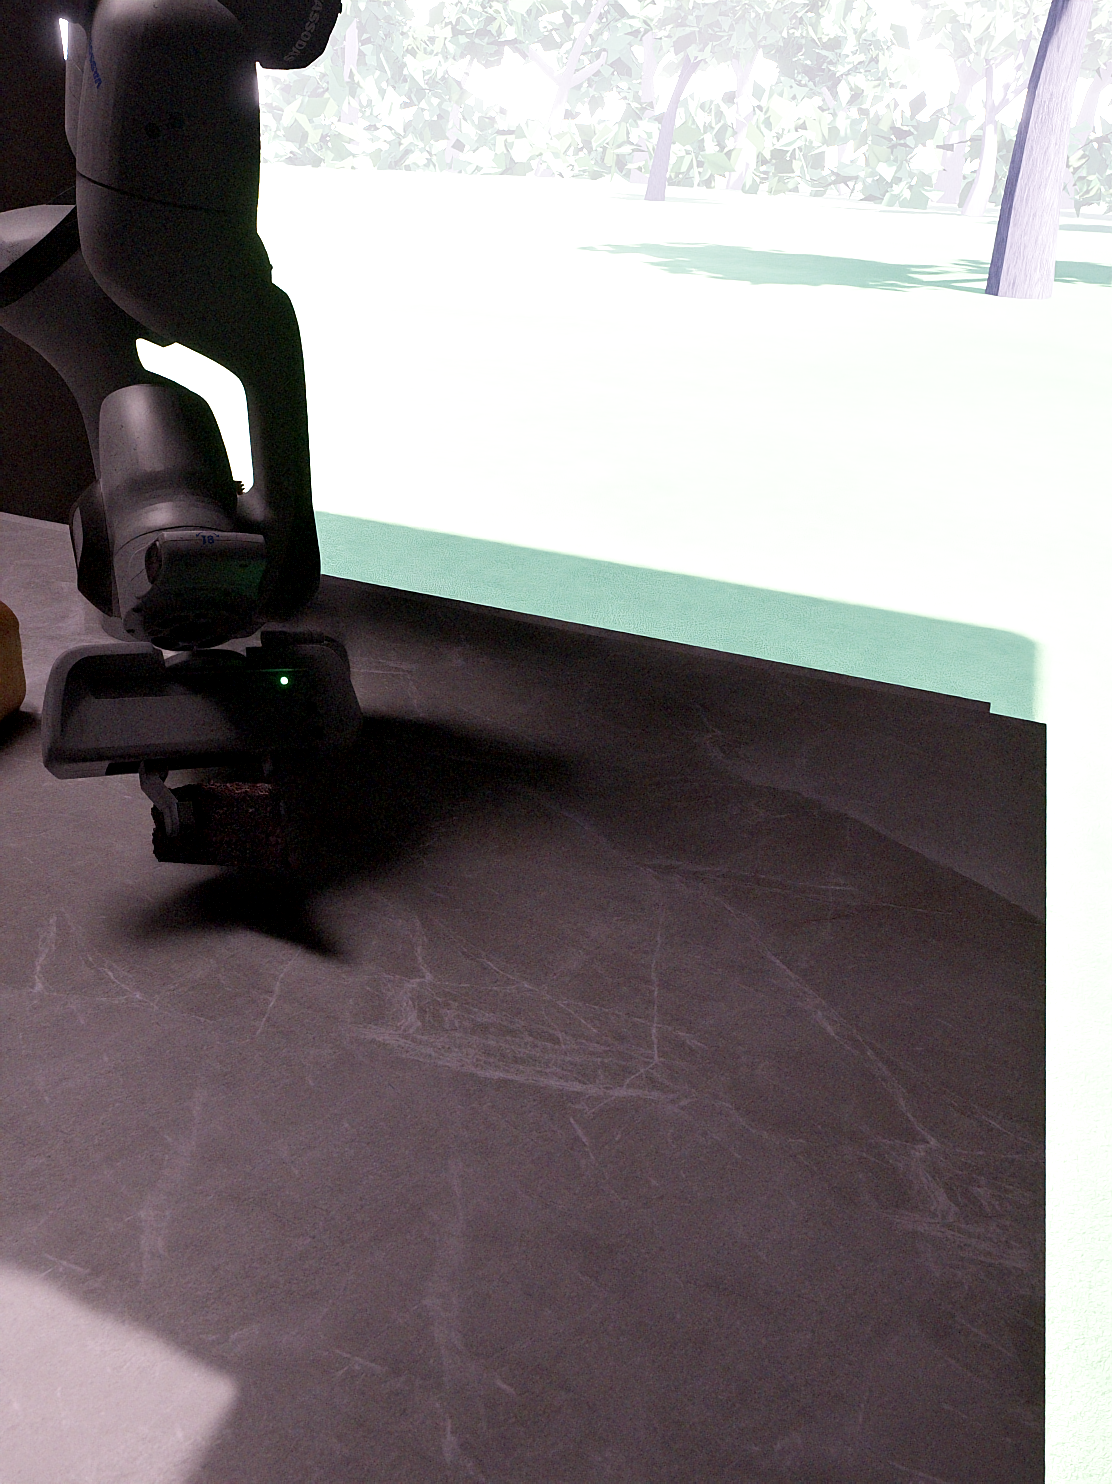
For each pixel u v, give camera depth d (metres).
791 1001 0.663
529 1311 0.479
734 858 0.796
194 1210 0.516
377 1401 0.442
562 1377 0.454
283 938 0.694
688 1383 0.454
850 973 0.688
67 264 0.903
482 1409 0.441
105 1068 0.592
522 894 0.746
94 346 0.941
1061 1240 1.459
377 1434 0.430
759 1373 0.459
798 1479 0.423
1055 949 2.006
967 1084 0.609
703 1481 0.421
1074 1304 1.377
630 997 0.660
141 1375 0.447
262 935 0.696
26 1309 0.469
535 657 1.095
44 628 1.104
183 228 0.667
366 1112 0.573
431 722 0.962
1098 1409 1.261
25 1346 0.455
